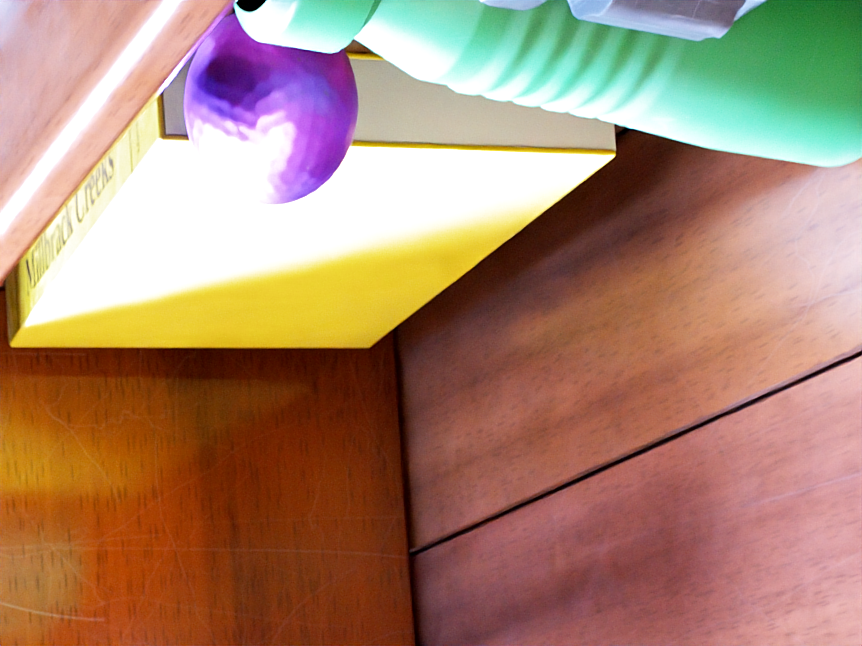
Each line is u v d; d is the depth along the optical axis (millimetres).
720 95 487
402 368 834
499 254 760
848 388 582
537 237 735
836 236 585
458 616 796
